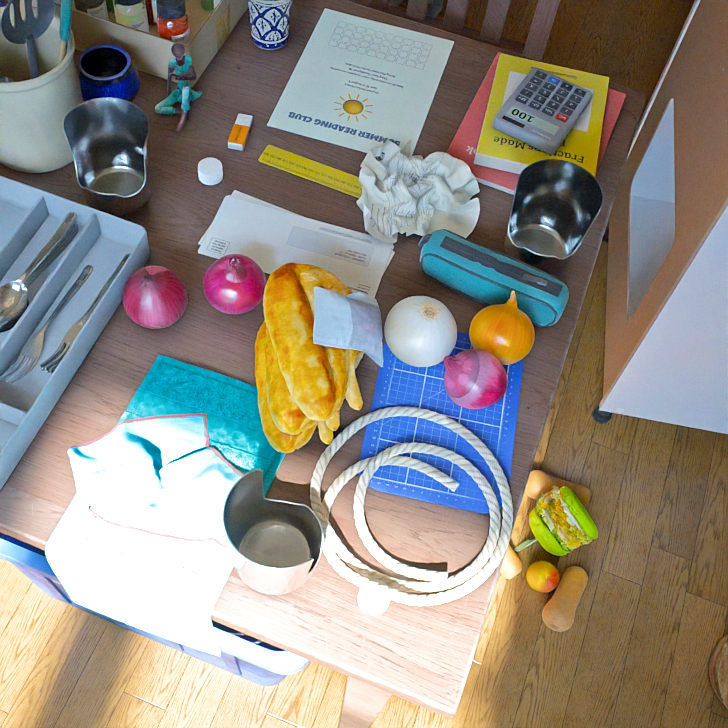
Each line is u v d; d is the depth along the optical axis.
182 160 1.332
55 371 1.084
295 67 1.446
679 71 1.808
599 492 1.930
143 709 1.654
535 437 1.135
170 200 1.292
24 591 1.749
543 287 1.184
